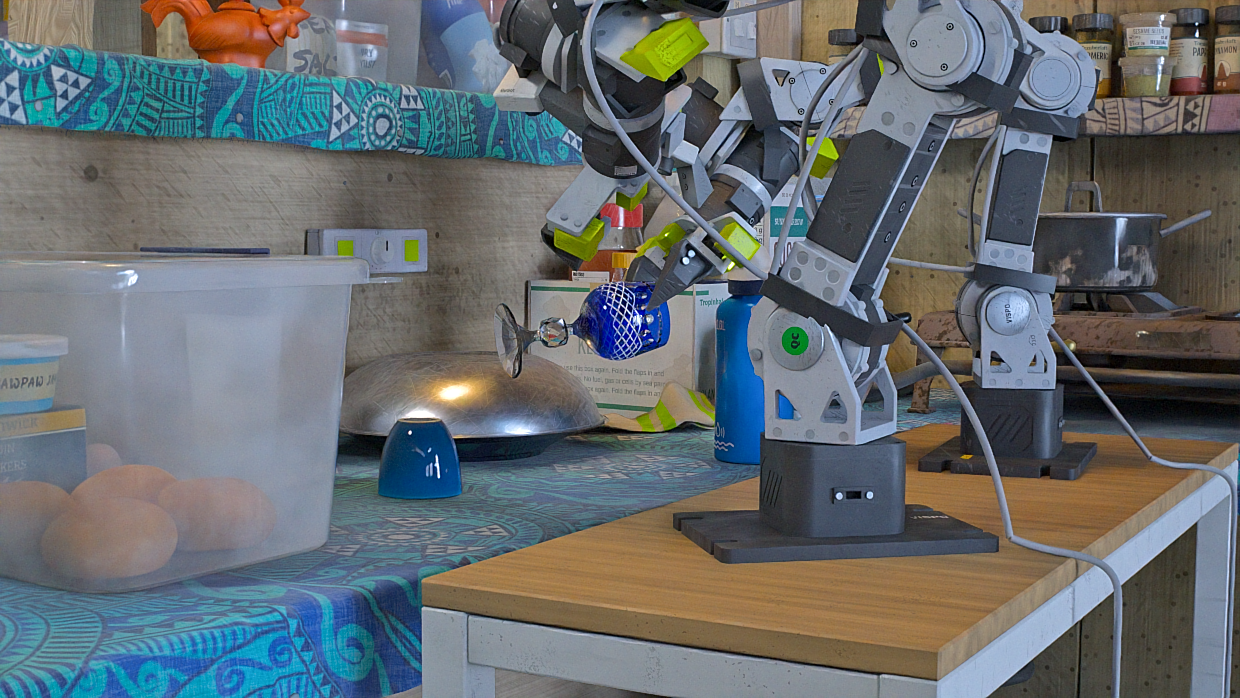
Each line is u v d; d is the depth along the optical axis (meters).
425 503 1.262
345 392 1.490
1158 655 2.056
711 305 1.800
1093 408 1.943
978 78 0.957
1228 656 1.365
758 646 0.821
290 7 1.584
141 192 1.420
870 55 1.362
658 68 1.036
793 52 2.254
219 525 1.042
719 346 1.484
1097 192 1.900
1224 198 1.981
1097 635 2.098
